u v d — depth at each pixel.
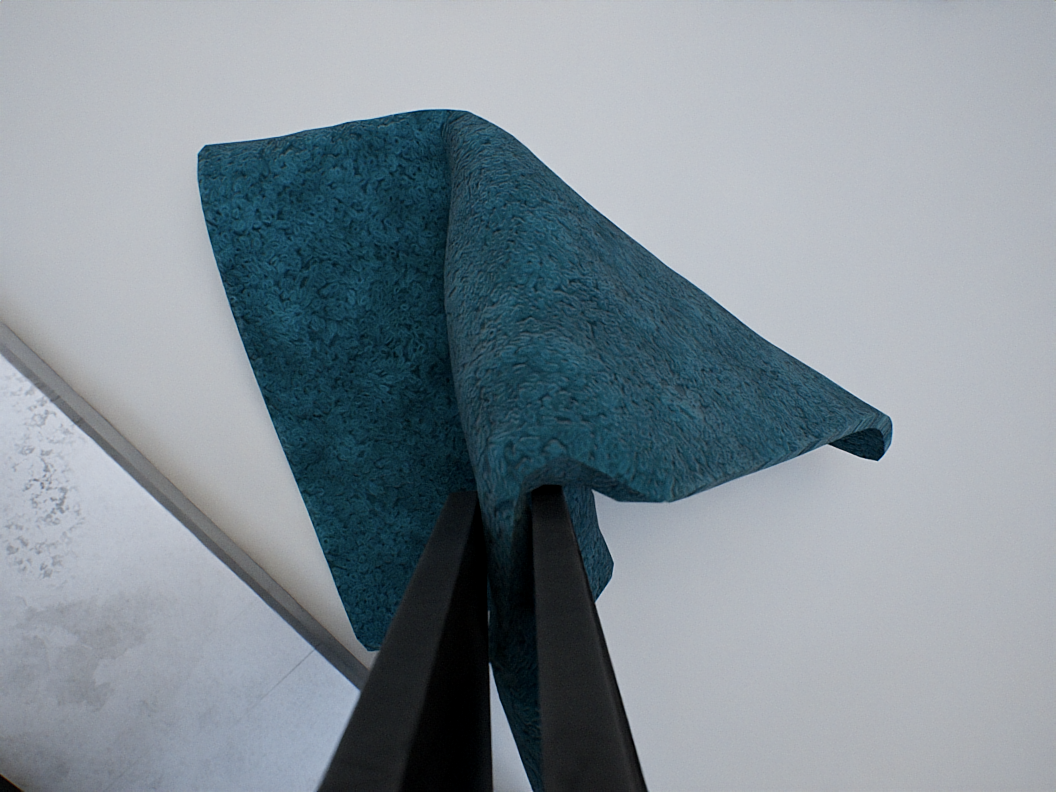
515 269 0.115
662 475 0.096
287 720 0.155
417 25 0.170
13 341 0.145
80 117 0.152
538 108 0.178
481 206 0.128
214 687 0.151
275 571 0.166
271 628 0.153
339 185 0.149
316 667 0.156
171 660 0.148
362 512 0.167
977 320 0.217
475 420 0.102
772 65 0.195
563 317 0.109
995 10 0.214
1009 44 0.216
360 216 0.151
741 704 0.201
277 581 0.166
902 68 0.206
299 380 0.156
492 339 0.107
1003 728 0.227
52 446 0.141
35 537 0.141
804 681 0.206
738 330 0.154
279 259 0.149
